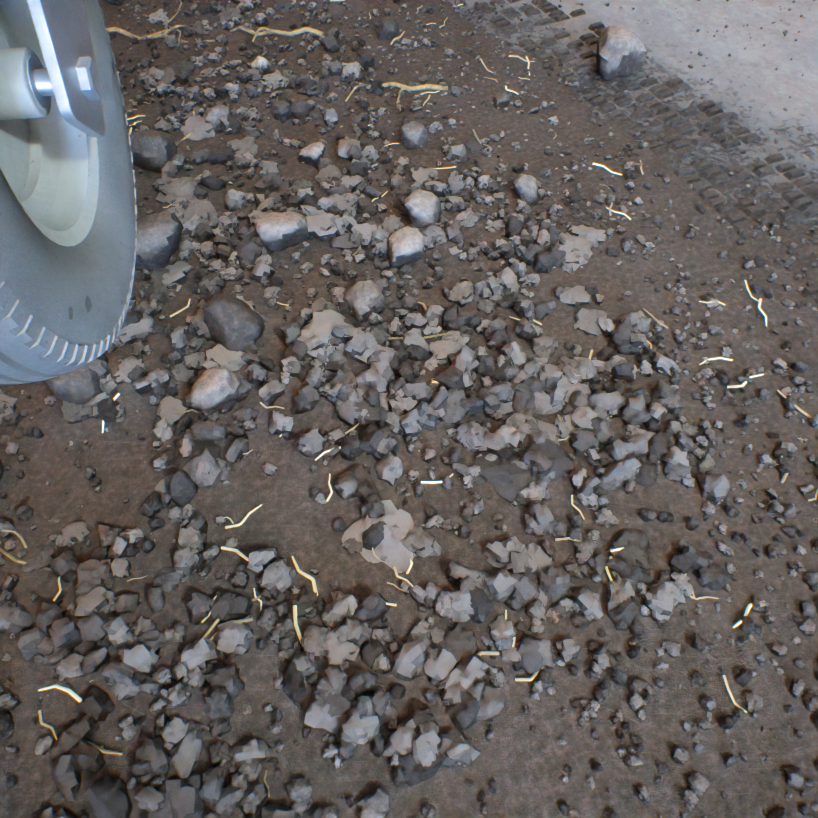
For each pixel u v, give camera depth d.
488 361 0.906
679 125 1.243
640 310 0.959
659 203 1.118
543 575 0.749
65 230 0.535
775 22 1.445
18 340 0.437
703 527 0.793
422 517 0.803
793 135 1.223
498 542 0.766
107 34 0.646
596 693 0.687
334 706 0.668
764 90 1.303
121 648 0.701
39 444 0.863
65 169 0.587
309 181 1.124
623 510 0.804
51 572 0.757
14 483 0.826
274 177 1.123
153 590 0.732
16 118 0.507
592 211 1.102
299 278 1.020
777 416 0.881
